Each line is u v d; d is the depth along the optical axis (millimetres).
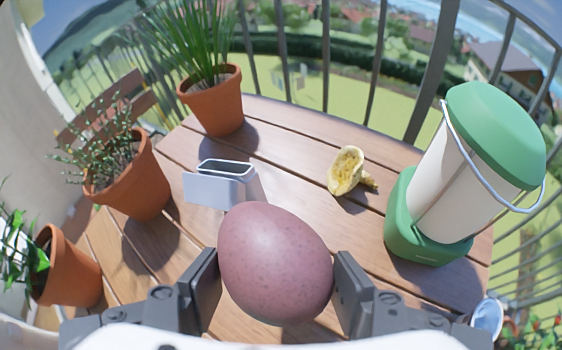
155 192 243
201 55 212
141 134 233
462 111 88
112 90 499
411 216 176
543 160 54
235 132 344
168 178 303
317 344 164
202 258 89
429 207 139
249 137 333
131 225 259
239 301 85
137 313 52
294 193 265
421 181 153
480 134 78
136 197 213
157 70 769
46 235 154
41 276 119
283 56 426
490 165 76
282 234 90
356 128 323
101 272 215
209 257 93
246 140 329
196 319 70
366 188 258
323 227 235
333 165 265
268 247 85
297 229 96
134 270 219
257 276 80
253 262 83
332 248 220
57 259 127
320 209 248
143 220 256
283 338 171
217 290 98
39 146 778
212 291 89
